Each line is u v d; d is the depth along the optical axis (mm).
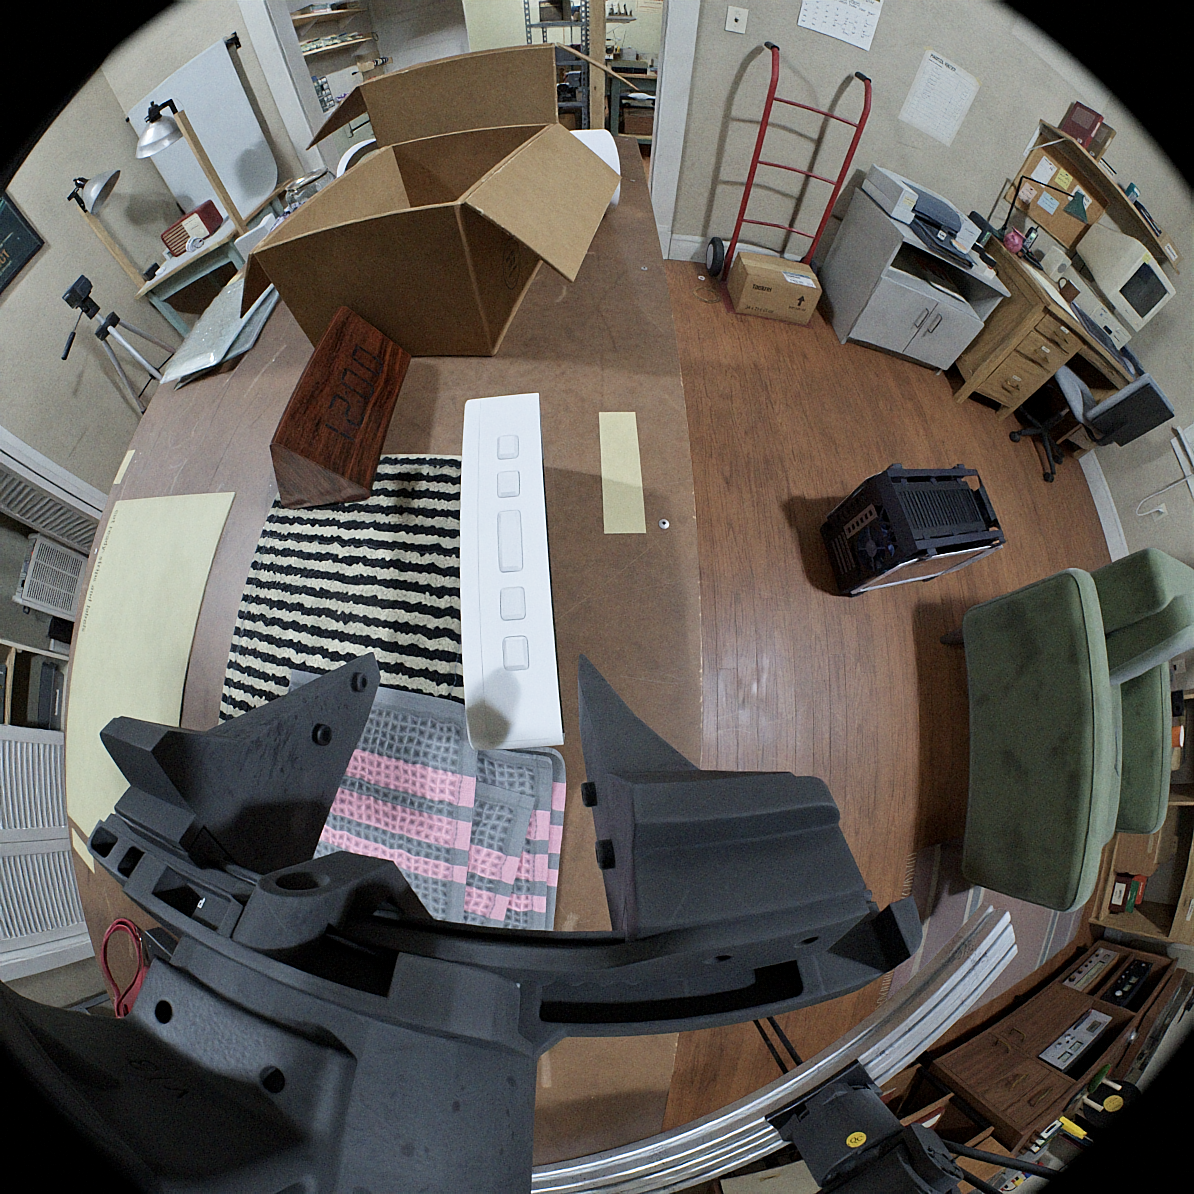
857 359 1380
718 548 1158
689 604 231
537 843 195
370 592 229
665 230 1369
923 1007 132
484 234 194
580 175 217
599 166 235
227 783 63
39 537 680
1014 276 746
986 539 781
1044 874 461
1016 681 704
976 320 997
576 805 205
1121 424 694
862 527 945
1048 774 545
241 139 539
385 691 210
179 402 293
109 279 560
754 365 1342
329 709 99
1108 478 1125
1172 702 489
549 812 199
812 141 795
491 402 179
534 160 185
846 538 1023
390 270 198
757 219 1247
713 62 556
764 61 501
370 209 244
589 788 89
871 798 974
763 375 1330
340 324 213
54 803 588
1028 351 896
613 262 312
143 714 209
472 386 271
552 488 249
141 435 286
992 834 676
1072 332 675
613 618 229
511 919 184
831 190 996
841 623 1102
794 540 1165
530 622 157
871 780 987
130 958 144
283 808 79
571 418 262
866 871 917
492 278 228
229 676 216
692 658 223
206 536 245
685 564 236
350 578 231
